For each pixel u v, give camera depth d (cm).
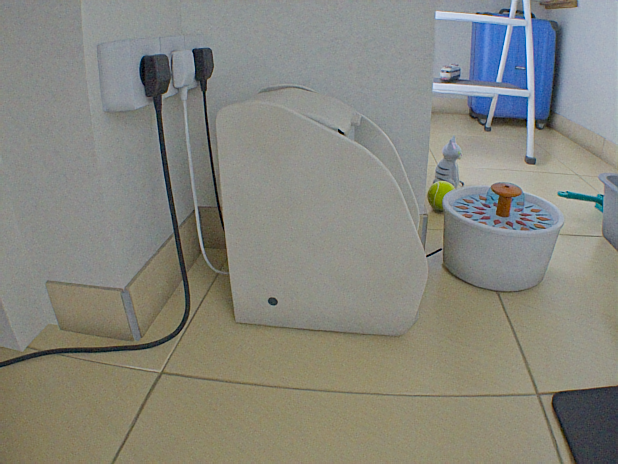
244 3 62.8
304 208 51.0
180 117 68.7
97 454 38.6
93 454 38.6
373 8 61.2
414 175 71.6
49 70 42.1
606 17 128.3
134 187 55.4
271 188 50.5
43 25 39.9
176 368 51.6
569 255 76.3
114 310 54.0
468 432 42.0
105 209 48.8
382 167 47.6
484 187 77.5
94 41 42.6
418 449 40.5
